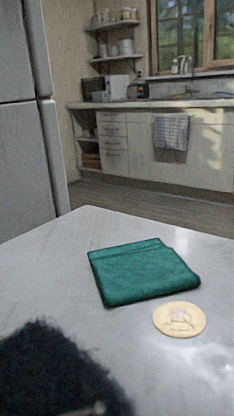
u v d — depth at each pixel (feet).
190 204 9.599
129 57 11.204
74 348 1.028
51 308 1.287
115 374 0.976
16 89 2.388
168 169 9.891
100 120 10.948
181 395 0.896
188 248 1.658
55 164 2.809
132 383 0.942
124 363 1.011
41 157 2.677
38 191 2.714
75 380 0.906
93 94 10.968
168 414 0.848
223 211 8.938
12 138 2.433
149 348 1.060
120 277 1.411
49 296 1.362
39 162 2.670
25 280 1.488
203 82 10.202
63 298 1.342
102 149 11.339
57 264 1.601
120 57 10.993
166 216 8.902
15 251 1.761
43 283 1.455
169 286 1.316
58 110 11.333
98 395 0.861
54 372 0.932
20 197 2.582
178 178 9.774
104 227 1.971
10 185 2.490
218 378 0.937
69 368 0.956
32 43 2.438
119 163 11.060
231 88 9.733
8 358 1.010
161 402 0.881
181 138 8.968
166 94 10.814
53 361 0.973
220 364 0.982
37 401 0.872
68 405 0.836
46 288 1.417
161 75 11.186
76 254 1.682
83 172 12.677
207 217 8.644
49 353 1.016
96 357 1.041
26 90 2.456
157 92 11.334
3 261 1.668
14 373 0.958
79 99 12.023
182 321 1.161
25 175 2.583
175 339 1.089
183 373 0.962
